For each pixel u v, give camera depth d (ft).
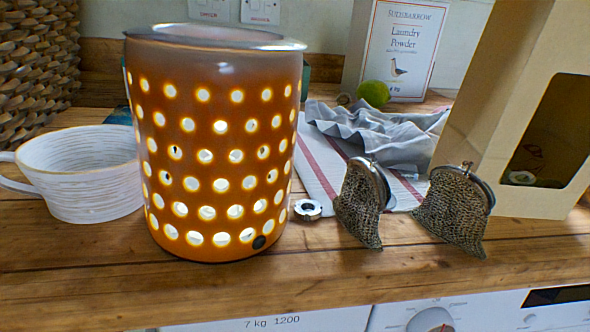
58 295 0.677
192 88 0.588
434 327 1.129
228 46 0.571
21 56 1.151
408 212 1.083
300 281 0.780
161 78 0.591
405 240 0.949
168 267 0.772
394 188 1.203
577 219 1.146
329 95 2.380
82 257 0.775
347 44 2.409
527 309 1.317
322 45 2.638
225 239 0.844
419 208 1.060
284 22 2.502
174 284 0.730
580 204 1.228
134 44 0.606
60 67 1.512
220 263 0.793
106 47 2.296
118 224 0.893
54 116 1.471
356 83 2.293
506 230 1.043
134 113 0.683
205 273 0.767
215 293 0.739
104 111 1.658
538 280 0.967
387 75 2.290
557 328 1.472
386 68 2.263
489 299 1.231
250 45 0.593
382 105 2.104
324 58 2.631
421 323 1.149
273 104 0.658
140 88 0.628
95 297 0.685
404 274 0.839
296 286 0.779
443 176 0.947
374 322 1.162
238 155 1.063
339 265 0.832
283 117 0.697
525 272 0.935
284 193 0.819
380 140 1.432
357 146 1.533
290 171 0.821
